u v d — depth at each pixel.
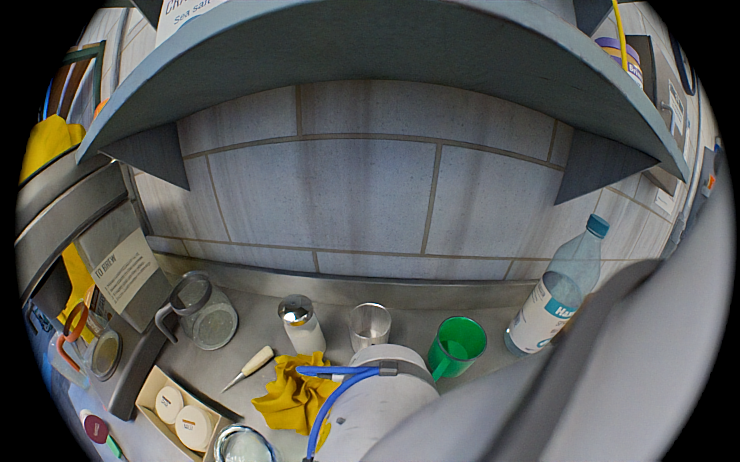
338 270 0.409
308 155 0.286
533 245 0.350
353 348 0.343
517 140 0.248
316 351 0.299
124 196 0.179
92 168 0.093
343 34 0.078
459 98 0.227
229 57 0.074
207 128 0.252
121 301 0.168
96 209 0.116
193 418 0.149
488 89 0.180
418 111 0.244
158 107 0.103
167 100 0.099
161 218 0.363
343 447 0.056
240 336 0.344
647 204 0.237
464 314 0.421
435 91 0.226
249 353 0.317
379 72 0.178
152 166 0.206
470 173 0.287
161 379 0.191
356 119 0.255
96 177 0.105
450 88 0.221
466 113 0.238
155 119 0.140
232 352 0.310
